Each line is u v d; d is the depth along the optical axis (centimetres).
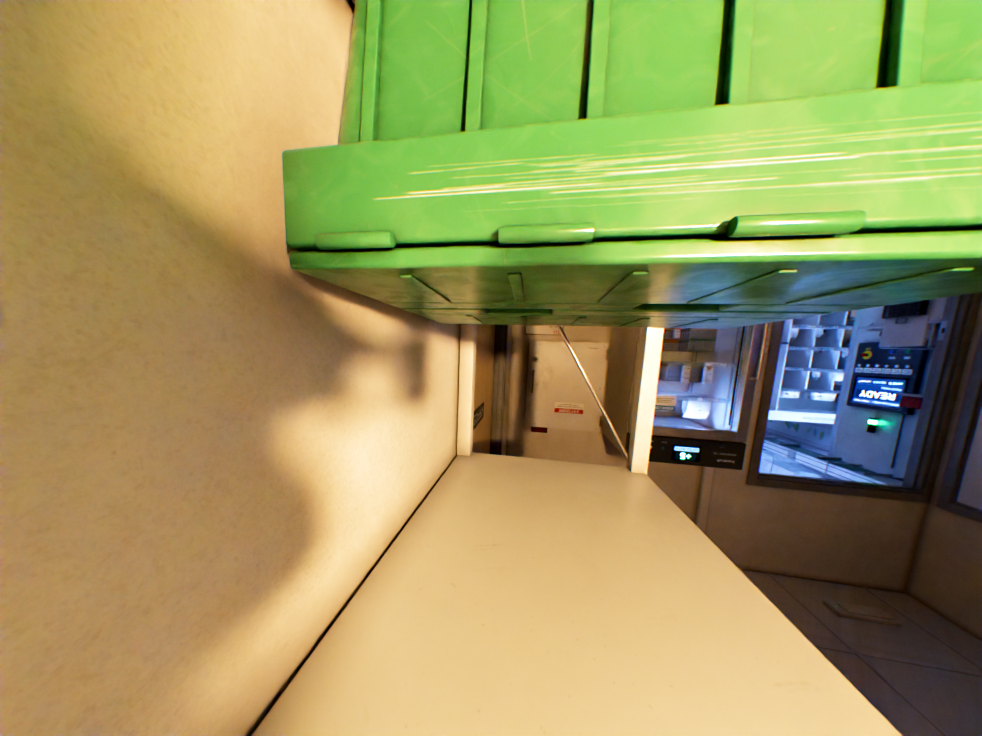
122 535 11.8
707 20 13.1
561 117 14.4
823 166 11.6
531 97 14.6
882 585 213.6
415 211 14.9
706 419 191.9
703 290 18.1
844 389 303.8
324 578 24.3
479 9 14.6
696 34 13.2
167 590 13.4
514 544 36.3
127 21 11.0
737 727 18.8
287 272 18.8
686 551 36.2
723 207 12.4
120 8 10.8
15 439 9.2
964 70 11.6
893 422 261.6
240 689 17.3
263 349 17.5
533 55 14.6
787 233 11.8
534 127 13.4
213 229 14.4
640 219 13.1
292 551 20.7
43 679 10.0
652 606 27.9
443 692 20.2
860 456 285.7
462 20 15.2
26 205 9.1
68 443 10.2
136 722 12.6
